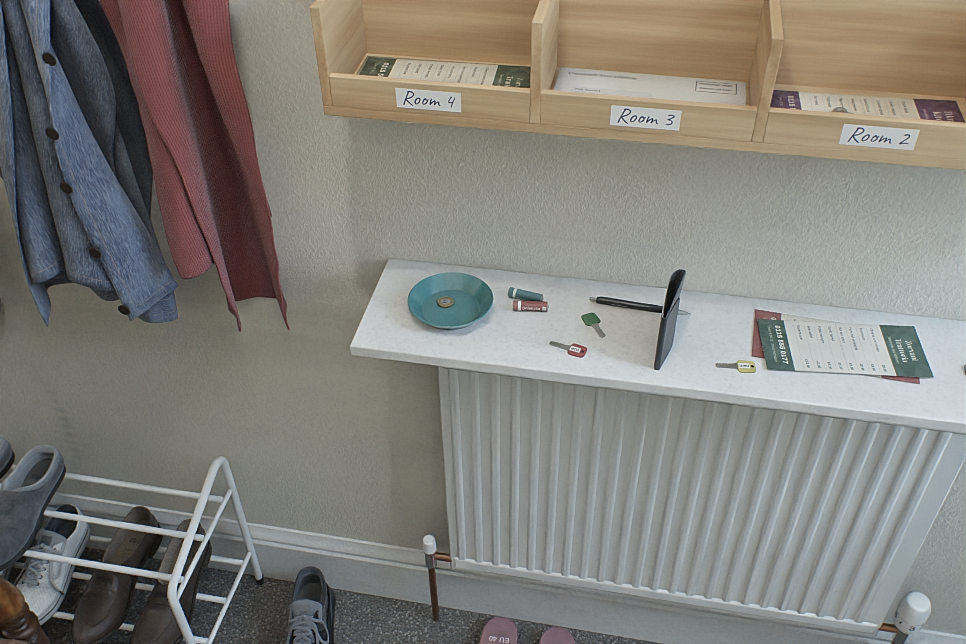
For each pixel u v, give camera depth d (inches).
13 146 46.48
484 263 54.39
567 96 39.90
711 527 62.78
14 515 66.66
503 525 67.14
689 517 62.29
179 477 74.87
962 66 41.39
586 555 67.31
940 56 41.29
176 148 47.11
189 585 72.39
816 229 48.62
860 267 49.62
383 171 51.51
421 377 61.76
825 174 46.46
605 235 51.44
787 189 47.42
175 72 45.08
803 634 71.22
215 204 53.53
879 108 41.59
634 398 56.24
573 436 59.28
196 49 46.57
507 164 49.66
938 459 54.52
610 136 40.76
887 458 55.23
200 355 64.61
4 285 63.78
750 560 64.29
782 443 56.31
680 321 50.79
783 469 57.60
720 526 62.53
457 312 51.32
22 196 48.72
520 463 62.26
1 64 44.25
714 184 48.04
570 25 43.64
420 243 54.34
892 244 48.33
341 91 41.88
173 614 70.55
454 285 52.81
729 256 50.77
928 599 64.08
